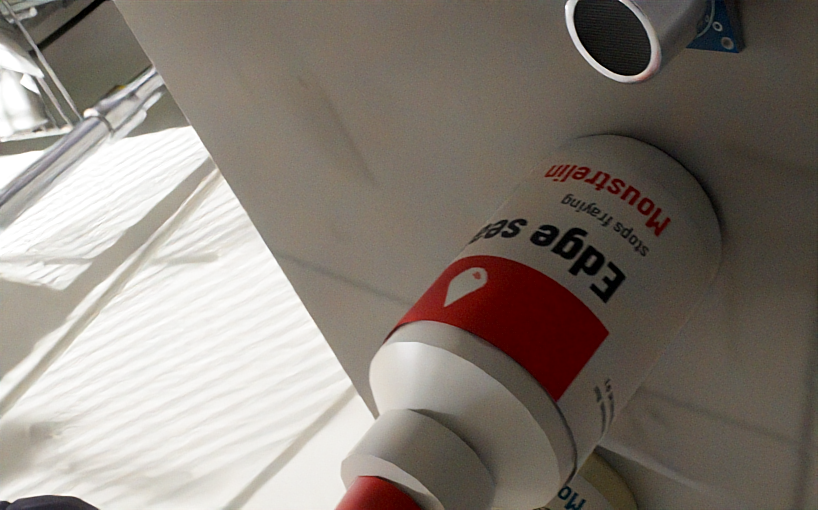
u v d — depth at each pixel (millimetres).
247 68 282
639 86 224
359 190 286
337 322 323
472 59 242
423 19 243
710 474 278
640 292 215
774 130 213
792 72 205
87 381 800
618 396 213
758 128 215
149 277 881
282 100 281
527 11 227
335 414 645
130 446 714
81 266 953
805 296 232
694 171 228
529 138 246
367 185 283
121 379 782
